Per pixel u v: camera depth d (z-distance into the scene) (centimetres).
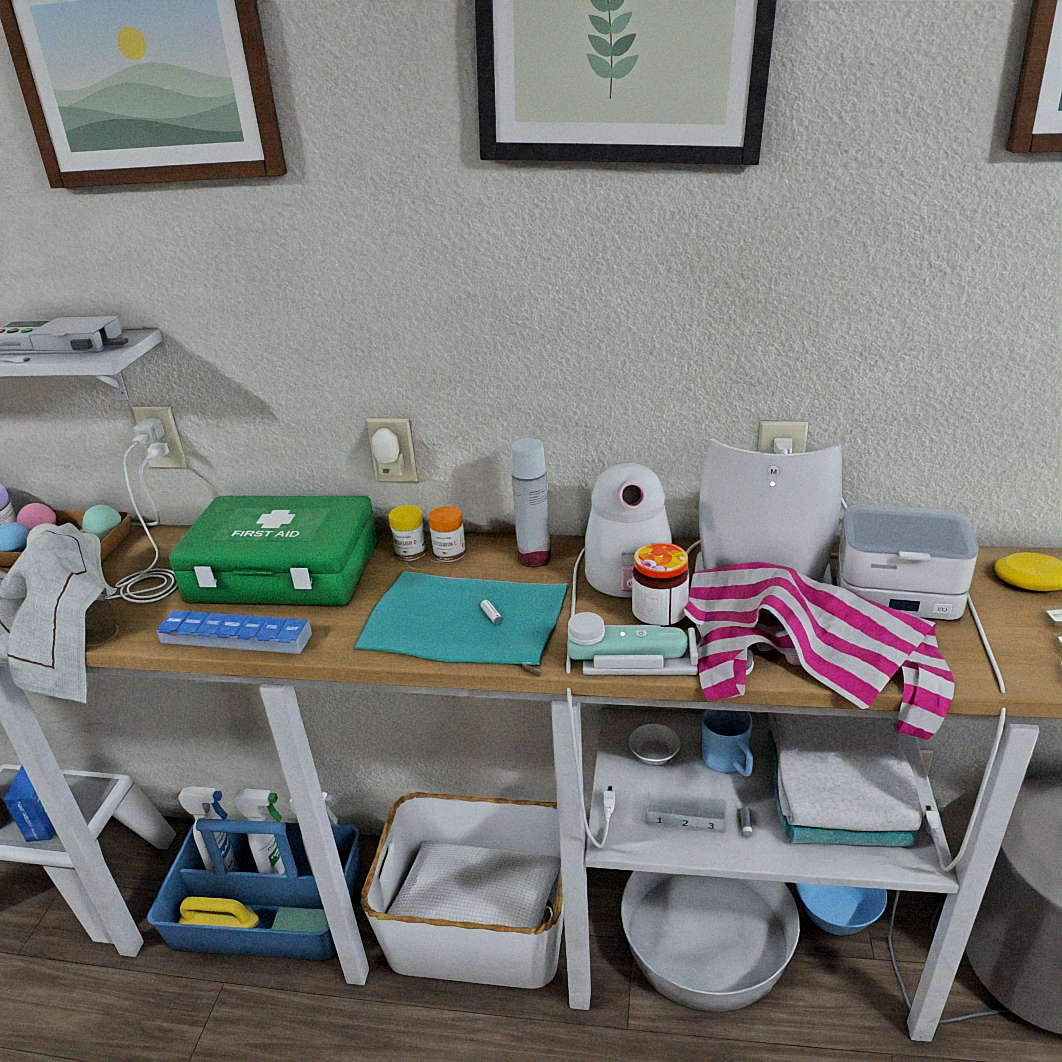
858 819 132.3
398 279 129.8
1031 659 115.4
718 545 130.0
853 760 140.9
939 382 126.1
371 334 135.0
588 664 118.4
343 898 155.1
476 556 144.5
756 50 105.8
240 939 169.7
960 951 137.4
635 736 157.8
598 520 128.9
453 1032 158.5
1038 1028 151.7
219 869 177.7
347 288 131.7
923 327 122.4
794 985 162.0
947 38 104.1
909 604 122.7
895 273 119.2
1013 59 104.1
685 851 138.9
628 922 172.1
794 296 122.9
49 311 140.7
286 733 133.0
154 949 175.8
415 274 129.1
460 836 184.0
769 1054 151.7
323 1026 160.7
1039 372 123.2
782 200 116.5
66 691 132.0
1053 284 116.8
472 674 119.9
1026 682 111.8
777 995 160.6
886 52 105.8
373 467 147.3
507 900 163.9
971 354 123.4
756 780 150.2
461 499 148.1
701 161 113.3
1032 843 143.0
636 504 123.1
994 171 110.9
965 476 133.0
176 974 170.9
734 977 163.7
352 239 127.7
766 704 115.2
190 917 176.7
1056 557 134.5
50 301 139.8
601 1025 158.0
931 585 120.5
